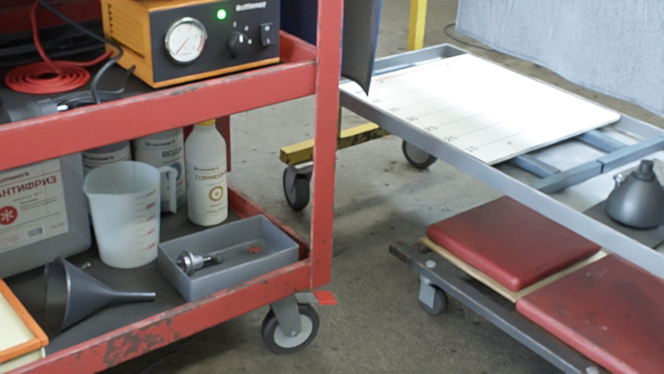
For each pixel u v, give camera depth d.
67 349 1.119
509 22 1.251
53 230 1.330
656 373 1.271
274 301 1.316
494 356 1.475
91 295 1.199
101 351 1.144
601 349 1.318
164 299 1.287
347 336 1.506
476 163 1.401
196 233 1.363
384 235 1.814
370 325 1.536
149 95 1.034
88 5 1.383
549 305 1.412
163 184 1.487
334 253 1.743
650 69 1.095
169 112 1.055
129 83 1.164
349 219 1.867
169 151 1.463
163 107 1.047
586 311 1.402
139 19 1.111
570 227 1.278
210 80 1.086
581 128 1.536
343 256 1.734
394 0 3.411
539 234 1.605
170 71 1.137
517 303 1.431
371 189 1.994
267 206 1.901
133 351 1.178
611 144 1.509
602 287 1.465
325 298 1.435
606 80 1.147
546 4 1.196
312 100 2.456
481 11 1.292
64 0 1.364
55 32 1.328
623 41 1.113
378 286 1.645
